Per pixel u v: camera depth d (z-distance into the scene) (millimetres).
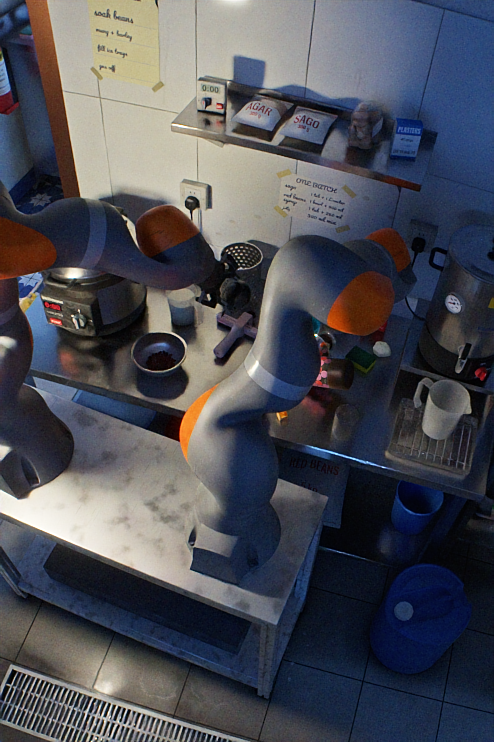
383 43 1446
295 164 1777
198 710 2163
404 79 1512
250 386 1207
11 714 2036
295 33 1463
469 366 1819
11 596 2242
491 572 2643
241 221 1980
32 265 1070
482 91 1496
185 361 1913
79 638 2214
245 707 2198
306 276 1093
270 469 1313
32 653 2152
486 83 1477
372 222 1890
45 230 1059
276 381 1188
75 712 2077
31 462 1564
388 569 2576
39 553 2198
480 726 2299
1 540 2345
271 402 1216
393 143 1521
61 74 1649
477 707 2335
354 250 1251
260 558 1597
